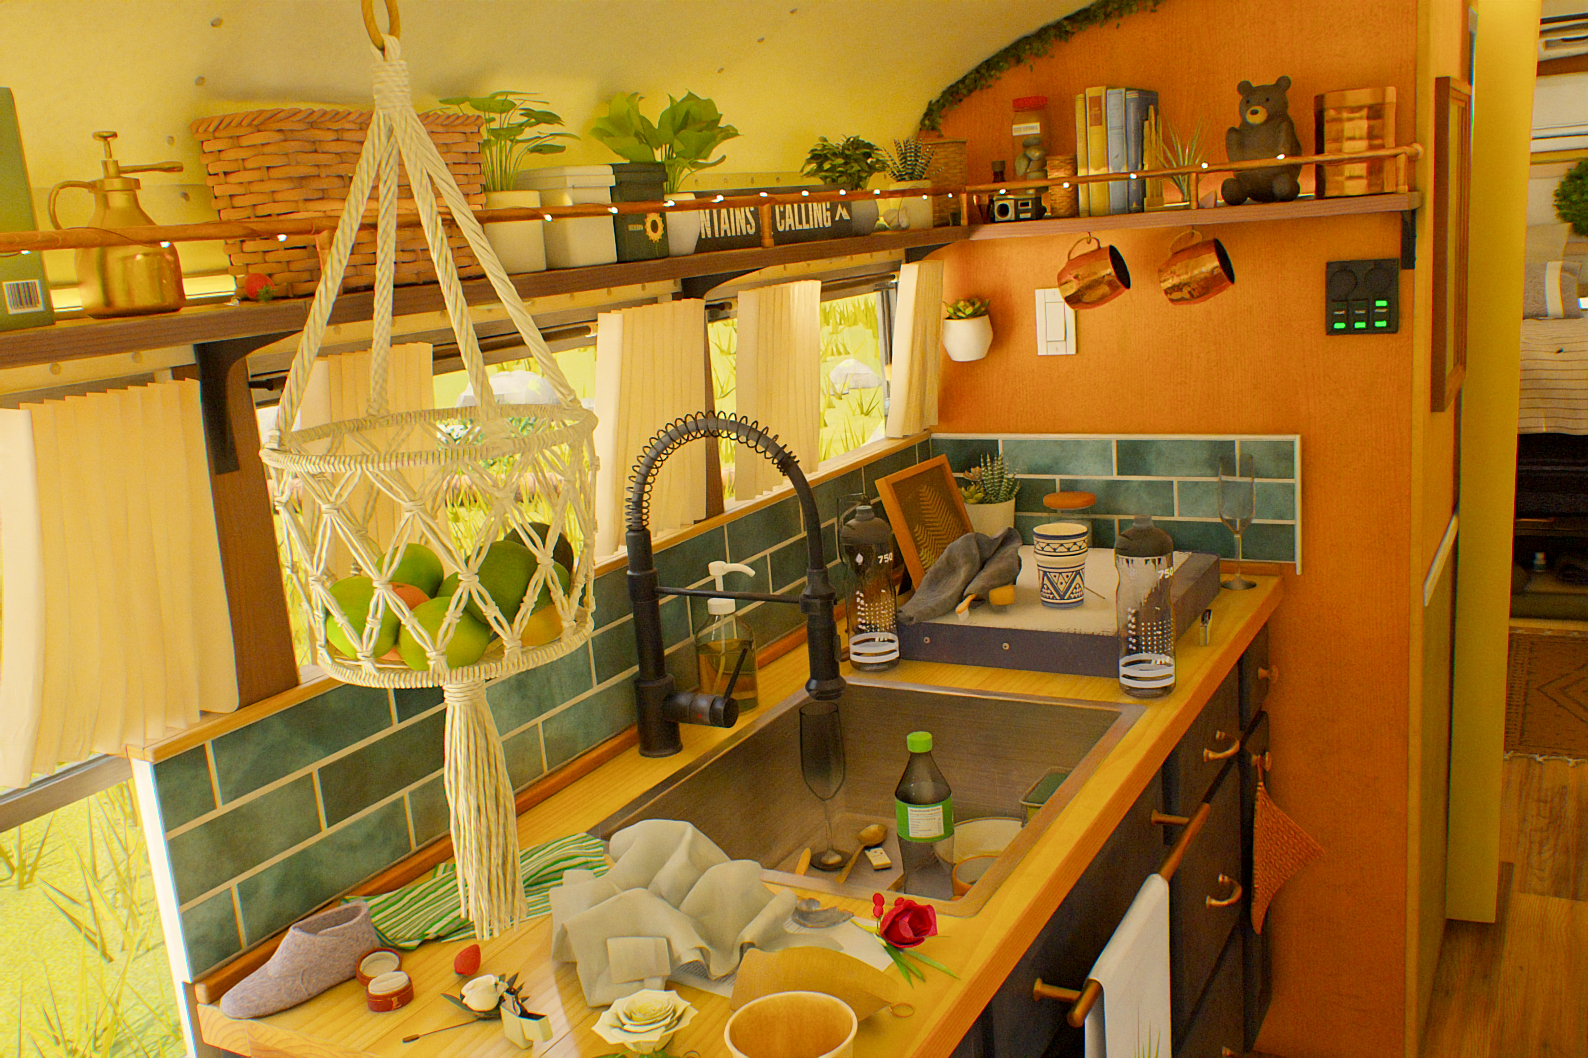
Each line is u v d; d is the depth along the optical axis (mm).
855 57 2052
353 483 1017
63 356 962
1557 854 3242
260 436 1322
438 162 1096
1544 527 4791
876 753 1997
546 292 1400
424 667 1086
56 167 1137
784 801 1905
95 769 1240
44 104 1107
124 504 1137
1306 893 2487
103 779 1247
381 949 1280
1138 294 2392
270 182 1173
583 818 1606
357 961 1265
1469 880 2915
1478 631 2800
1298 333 2282
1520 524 4824
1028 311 2491
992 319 2526
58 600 1106
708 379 1986
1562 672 4369
